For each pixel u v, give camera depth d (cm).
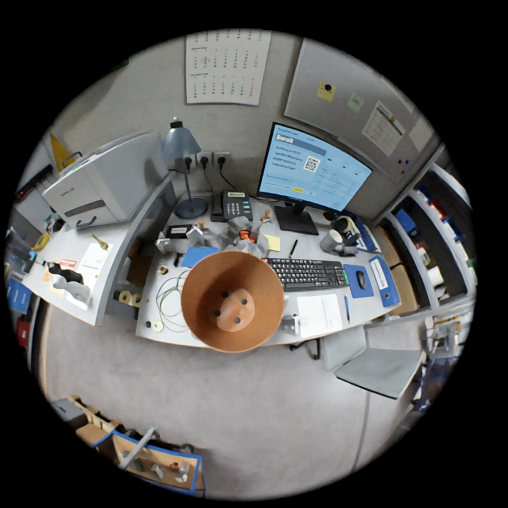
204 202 58.5
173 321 34.0
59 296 14.9
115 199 22.4
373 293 46.6
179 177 56.9
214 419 57.6
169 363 77.7
